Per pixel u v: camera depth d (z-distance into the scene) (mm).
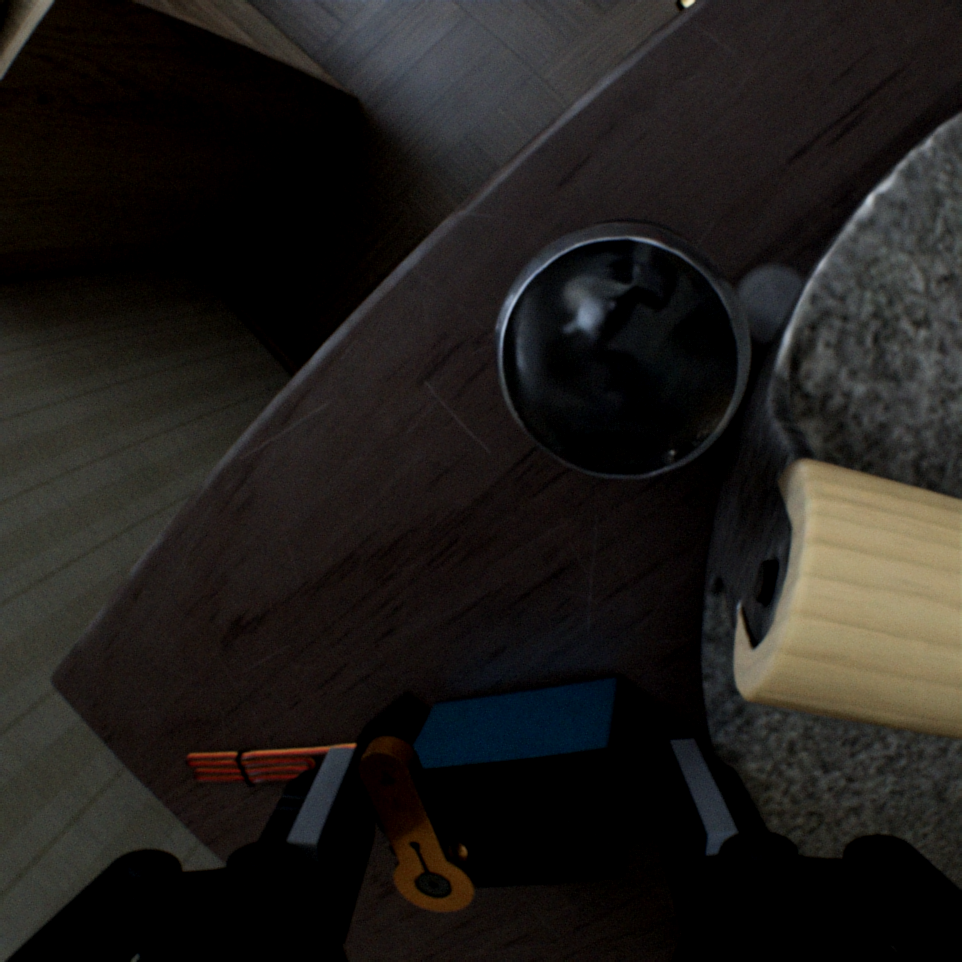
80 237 659
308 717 173
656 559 144
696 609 145
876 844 92
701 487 138
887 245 109
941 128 101
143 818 408
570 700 146
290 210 944
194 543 165
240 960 96
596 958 179
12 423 522
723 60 114
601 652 152
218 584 167
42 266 641
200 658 175
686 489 138
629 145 122
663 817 128
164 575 170
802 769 139
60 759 388
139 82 527
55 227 607
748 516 100
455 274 136
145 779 194
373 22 846
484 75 843
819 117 113
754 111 116
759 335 127
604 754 125
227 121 696
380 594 158
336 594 161
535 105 843
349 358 145
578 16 796
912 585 65
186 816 195
